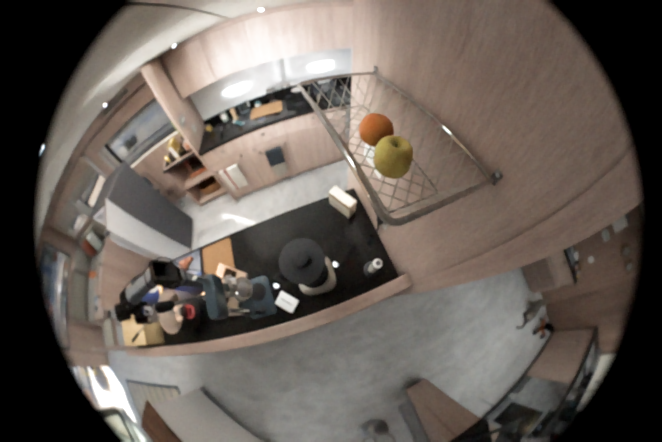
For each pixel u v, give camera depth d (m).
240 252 0.899
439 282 0.495
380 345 1.417
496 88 0.147
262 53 1.034
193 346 0.552
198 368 1.193
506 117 0.158
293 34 0.973
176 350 0.524
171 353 0.509
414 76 0.289
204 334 0.688
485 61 0.134
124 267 1.126
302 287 0.709
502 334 1.300
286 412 1.081
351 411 1.106
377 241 0.921
